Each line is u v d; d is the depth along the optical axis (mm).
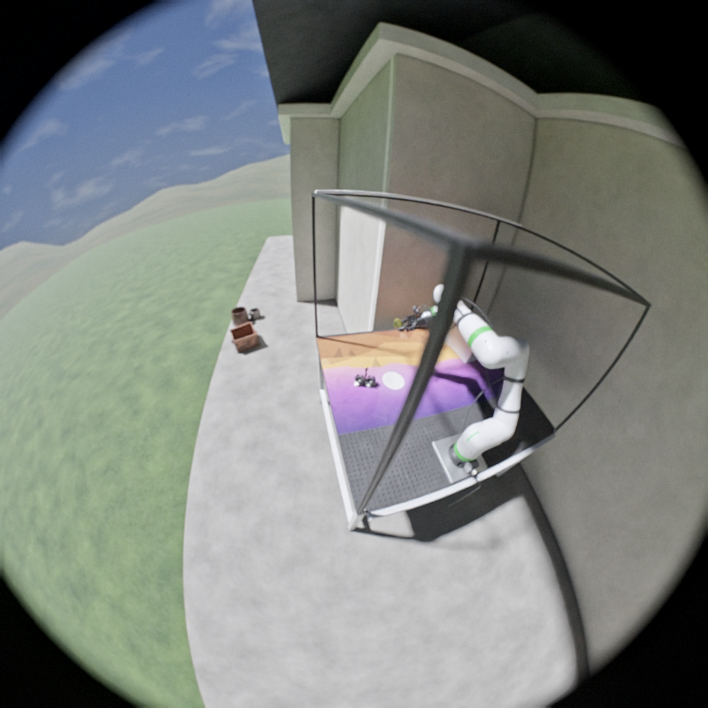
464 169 1167
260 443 1921
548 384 1453
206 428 1976
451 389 1413
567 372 1258
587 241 888
